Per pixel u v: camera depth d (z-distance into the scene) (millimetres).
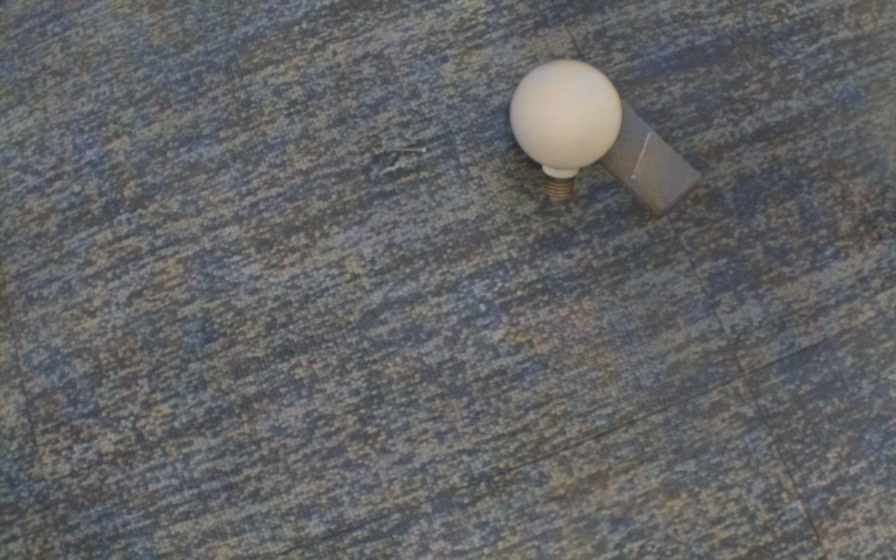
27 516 730
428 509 706
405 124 825
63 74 885
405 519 705
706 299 744
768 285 743
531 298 758
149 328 780
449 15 862
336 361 755
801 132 788
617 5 850
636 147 769
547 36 844
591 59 832
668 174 758
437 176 804
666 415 715
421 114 827
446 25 858
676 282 751
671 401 718
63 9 917
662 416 715
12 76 893
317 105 840
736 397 714
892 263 739
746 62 817
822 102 797
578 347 740
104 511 727
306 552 703
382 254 783
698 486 693
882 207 757
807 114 794
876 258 742
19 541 723
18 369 778
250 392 752
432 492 711
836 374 712
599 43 837
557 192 767
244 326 772
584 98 690
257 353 763
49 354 780
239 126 841
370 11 872
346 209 801
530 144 717
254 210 809
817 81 805
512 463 713
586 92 691
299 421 740
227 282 788
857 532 666
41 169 848
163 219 815
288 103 844
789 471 689
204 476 731
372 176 810
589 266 763
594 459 708
